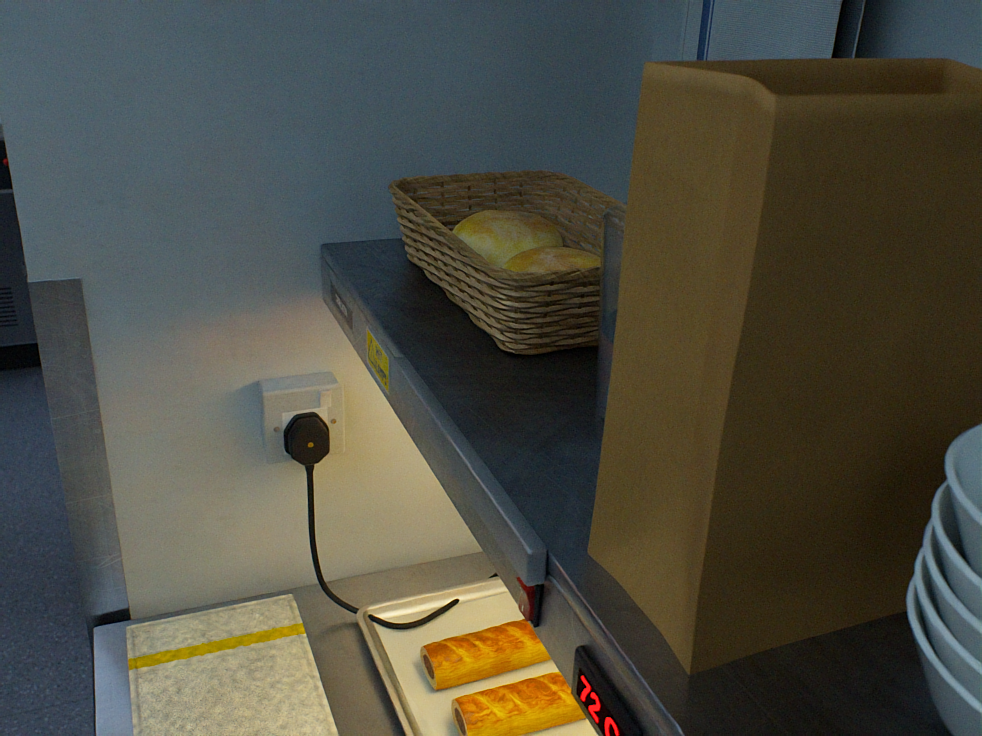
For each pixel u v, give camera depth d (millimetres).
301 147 940
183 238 934
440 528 1196
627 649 440
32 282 899
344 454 1101
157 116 880
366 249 962
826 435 406
